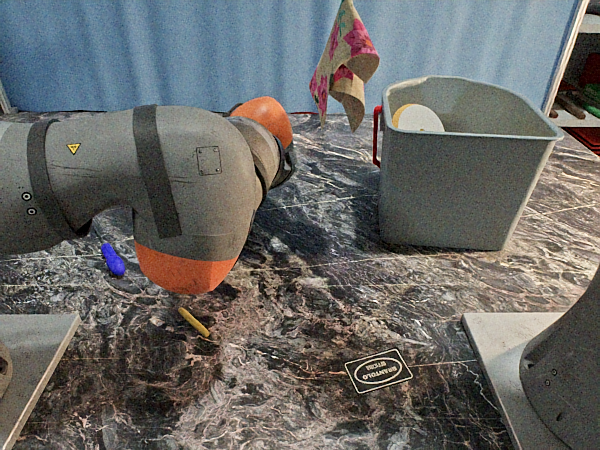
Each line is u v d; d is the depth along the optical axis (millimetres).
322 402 599
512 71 1457
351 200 1042
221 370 639
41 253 858
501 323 702
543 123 785
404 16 1359
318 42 1395
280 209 1004
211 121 443
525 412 573
